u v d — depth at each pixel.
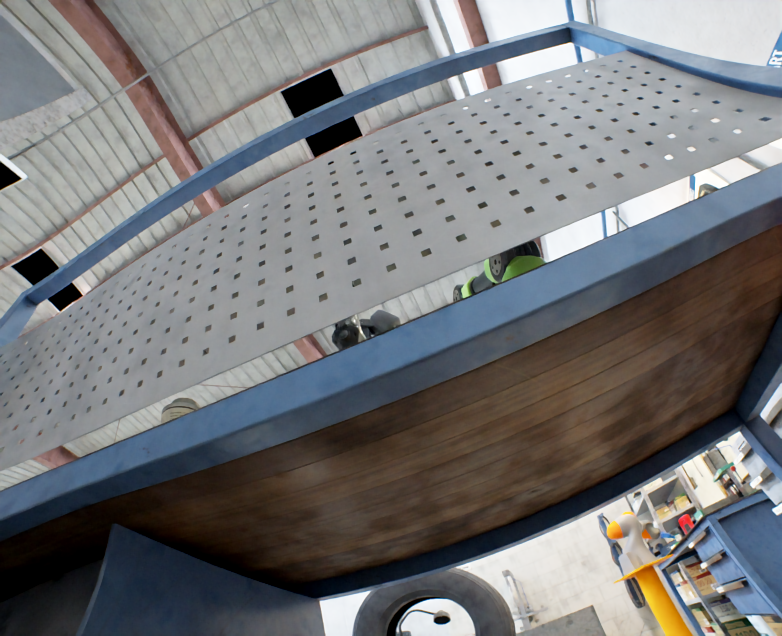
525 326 0.369
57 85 0.967
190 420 0.410
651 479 0.796
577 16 2.454
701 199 0.370
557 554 4.650
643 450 0.774
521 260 0.746
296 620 0.737
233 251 0.613
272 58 6.505
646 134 0.480
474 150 0.570
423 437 0.531
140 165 7.037
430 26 6.295
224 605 0.582
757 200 0.344
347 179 0.630
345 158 0.681
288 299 0.493
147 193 7.383
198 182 0.893
